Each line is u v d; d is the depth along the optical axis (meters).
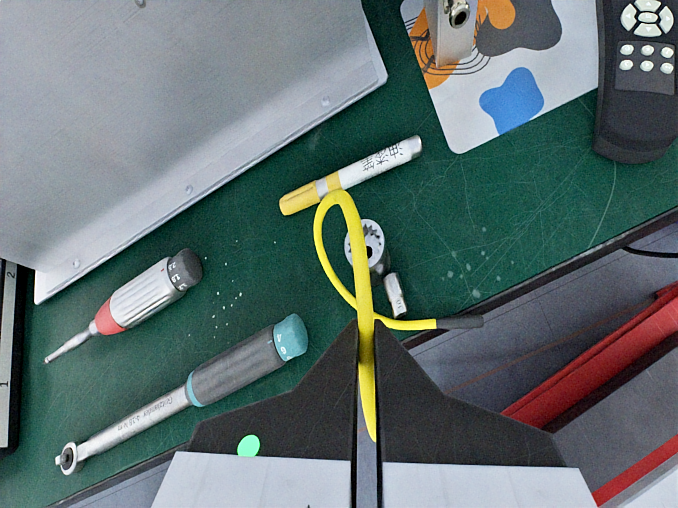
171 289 0.305
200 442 0.069
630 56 0.229
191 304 0.325
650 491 0.215
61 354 0.342
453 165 0.277
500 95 0.277
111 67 0.239
